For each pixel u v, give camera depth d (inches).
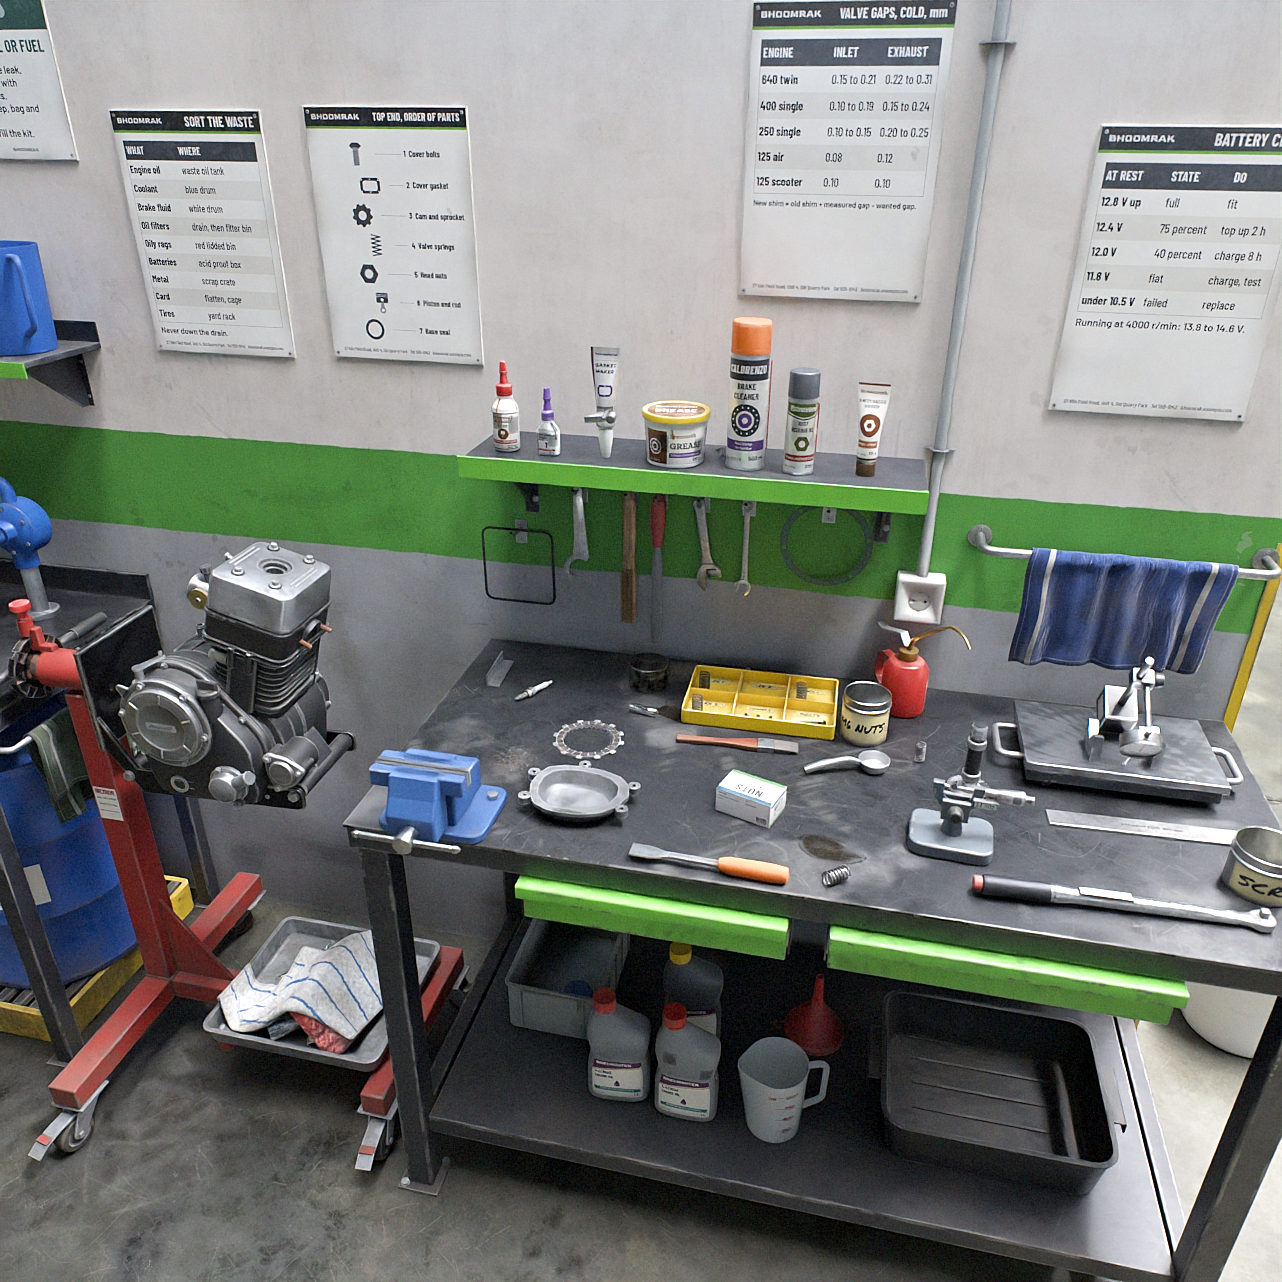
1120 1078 75.77
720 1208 73.77
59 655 72.32
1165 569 64.47
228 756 66.78
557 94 63.20
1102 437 64.95
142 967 94.41
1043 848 58.28
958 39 57.25
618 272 67.18
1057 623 67.72
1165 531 66.66
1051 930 52.32
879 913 54.07
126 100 69.47
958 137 59.37
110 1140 78.35
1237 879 54.53
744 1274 69.54
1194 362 61.68
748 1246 71.28
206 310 74.91
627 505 72.98
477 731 69.09
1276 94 55.12
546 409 66.86
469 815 59.77
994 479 67.66
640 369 69.74
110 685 70.52
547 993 76.86
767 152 61.84
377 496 78.85
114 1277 69.06
